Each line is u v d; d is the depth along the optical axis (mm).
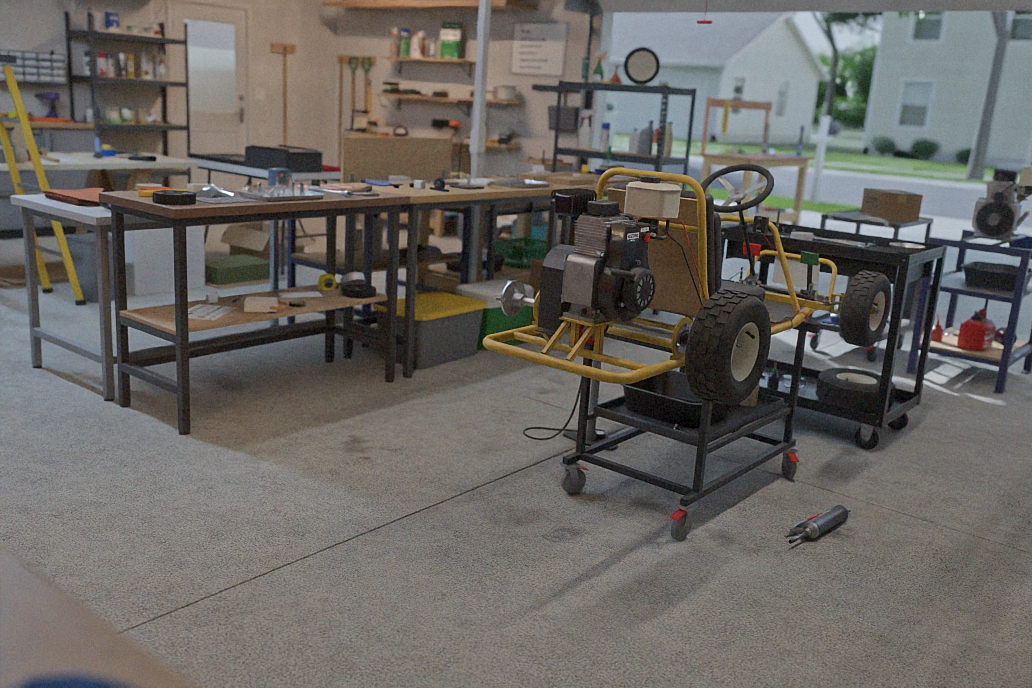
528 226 7108
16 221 7743
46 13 8035
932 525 3447
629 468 3391
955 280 5484
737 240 4353
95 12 8148
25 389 4258
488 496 3443
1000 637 2730
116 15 8237
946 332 5726
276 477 3491
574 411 4433
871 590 2947
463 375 4880
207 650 2423
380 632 2548
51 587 908
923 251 4331
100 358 4143
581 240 2844
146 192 3842
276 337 4656
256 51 9631
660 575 2951
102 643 825
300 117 10200
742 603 2818
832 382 4281
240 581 2760
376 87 10078
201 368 4718
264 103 9824
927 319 4368
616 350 5558
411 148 5511
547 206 6550
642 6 7874
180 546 2941
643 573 2956
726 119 10625
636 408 3490
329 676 2348
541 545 3096
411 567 2901
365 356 5107
